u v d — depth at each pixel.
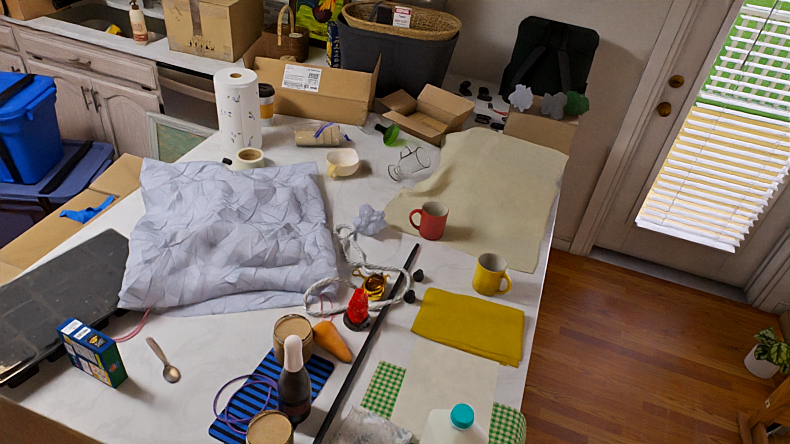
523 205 1.732
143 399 1.137
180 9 2.467
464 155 1.787
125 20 3.119
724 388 2.444
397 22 2.244
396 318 1.390
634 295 2.879
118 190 2.324
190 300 1.341
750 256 2.875
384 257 1.573
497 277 1.436
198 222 1.407
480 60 2.663
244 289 1.399
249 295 1.394
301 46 2.582
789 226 2.706
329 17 2.748
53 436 1.185
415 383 1.236
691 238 2.889
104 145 2.761
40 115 2.410
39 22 2.724
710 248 2.860
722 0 2.268
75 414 1.095
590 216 2.925
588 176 2.814
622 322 2.710
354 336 1.329
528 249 1.669
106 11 3.131
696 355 2.585
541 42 2.295
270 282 1.397
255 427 1.024
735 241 2.827
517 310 1.420
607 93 2.539
